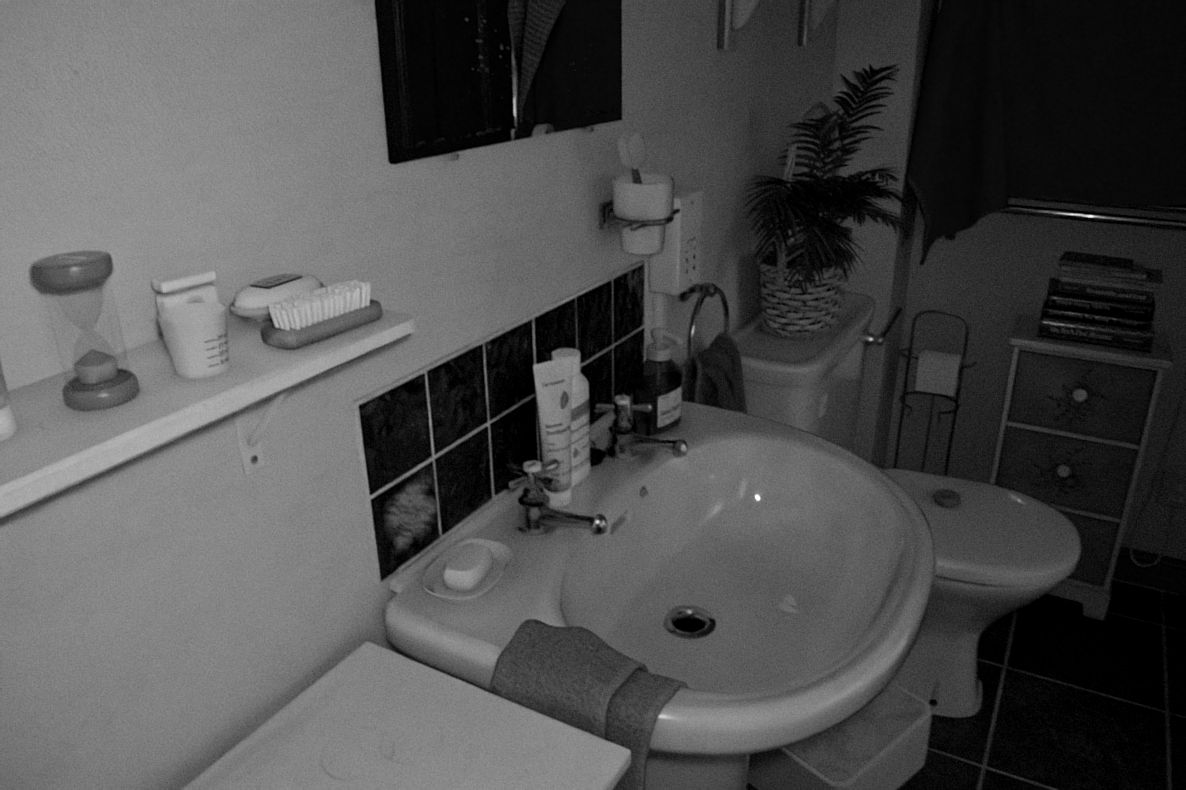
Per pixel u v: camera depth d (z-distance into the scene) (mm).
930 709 1858
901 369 2412
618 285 1243
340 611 863
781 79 1715
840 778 1523
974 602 1663
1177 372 2066
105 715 647
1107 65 1846
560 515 1002
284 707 785
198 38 617
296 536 793
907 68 1937
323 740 747
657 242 1151
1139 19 1791
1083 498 2062
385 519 887
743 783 1157
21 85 517
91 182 568
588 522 982
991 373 2293
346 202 774
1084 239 2075
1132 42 1811
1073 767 1698
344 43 737
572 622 975
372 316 656
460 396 962
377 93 782
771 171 1757
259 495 746
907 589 943
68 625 608
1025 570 1596
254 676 776
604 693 766
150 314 625
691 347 1407
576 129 1087
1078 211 1988
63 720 616
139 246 608
